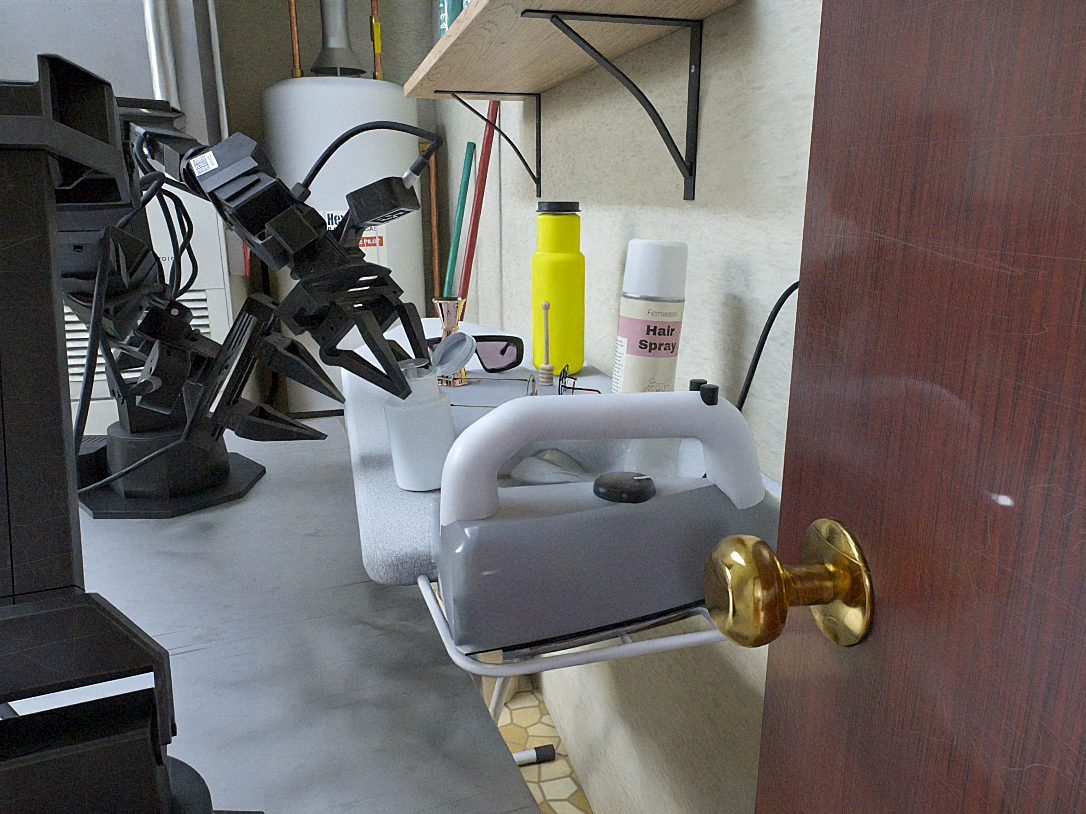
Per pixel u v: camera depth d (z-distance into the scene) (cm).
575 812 145.9
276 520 86.0
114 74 187.4
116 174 38.6
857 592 36.2
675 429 49.9
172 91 187.1
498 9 78.3
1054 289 25.0
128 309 65.2
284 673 58.6
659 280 76.4
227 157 69.6
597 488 50.7
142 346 66.9
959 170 28.9
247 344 69.4
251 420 70.4
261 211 66.4
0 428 32.9
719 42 80.3
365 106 220.7
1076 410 24.4
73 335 194.1
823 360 38.9
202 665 59.6
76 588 32.7
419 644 62.3
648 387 78.8
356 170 223.8
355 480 71.6
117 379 55.8
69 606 31.8
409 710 54.3
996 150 27.1
